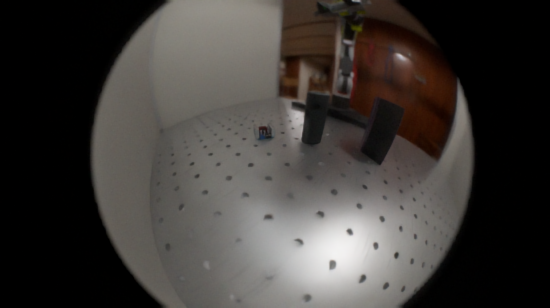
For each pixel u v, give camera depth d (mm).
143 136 161
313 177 201
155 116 313
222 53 442
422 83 399
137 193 78
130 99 77
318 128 267
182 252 73
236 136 317
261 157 243
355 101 1150
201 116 512
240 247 102
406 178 188
